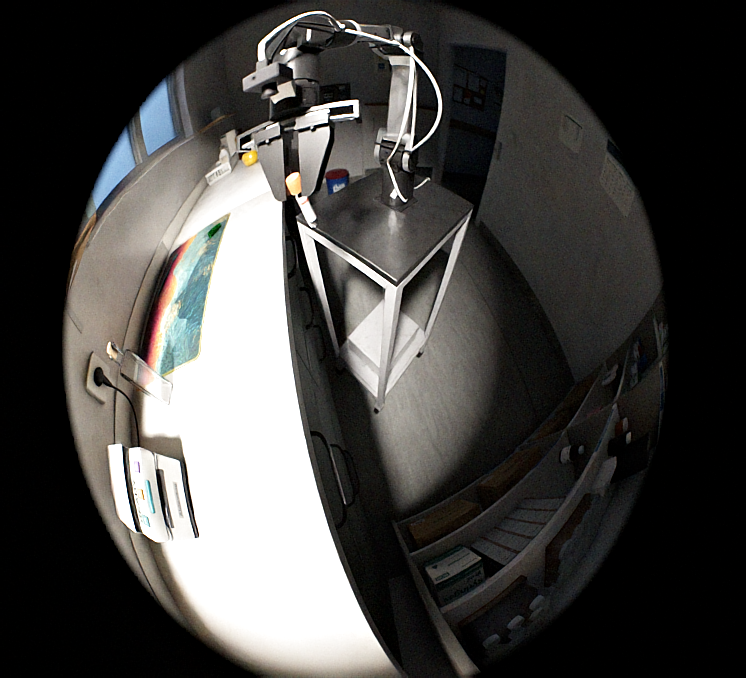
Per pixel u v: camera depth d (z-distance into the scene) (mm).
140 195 245
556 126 404
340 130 1672
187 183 580
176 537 116
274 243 424
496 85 1015
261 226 463
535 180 937
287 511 214
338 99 1197
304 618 131
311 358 668
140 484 101
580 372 979
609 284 550
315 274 636
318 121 136
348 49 781
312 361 674
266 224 464
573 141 339
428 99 1439
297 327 540
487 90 1152
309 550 191
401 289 408
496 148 1125
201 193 733
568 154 468
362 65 999
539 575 135
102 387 129
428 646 160
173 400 271
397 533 695
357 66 1004
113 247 169
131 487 118
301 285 846
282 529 202
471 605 154
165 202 429
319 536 202
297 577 169
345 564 197
